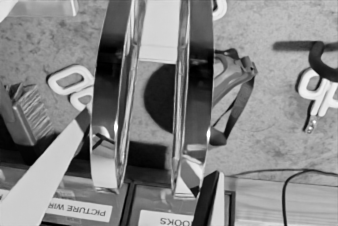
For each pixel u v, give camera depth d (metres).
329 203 0.685
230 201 0.550
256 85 0.573
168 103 0.620
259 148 0.665
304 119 0.607
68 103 0.647
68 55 0.577
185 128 0.150
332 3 0.467
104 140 0.152
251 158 0.685
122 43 0.154
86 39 0.554
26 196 0.127
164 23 0.241
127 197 0.541
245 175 0.720
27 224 0.122
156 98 0.615
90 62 0.582
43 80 0.618
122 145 0.223
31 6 0.504
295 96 0.577
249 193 0.699
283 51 0.526
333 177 0.695
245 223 0.667
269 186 0.710
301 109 0.593
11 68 0.609
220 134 0.618
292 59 0.533
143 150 0.706
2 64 0.605
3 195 0.536
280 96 0.581
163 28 0.245
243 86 0.575
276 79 0.561
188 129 0.150
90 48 0.564
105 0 0.507
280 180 0.718
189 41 0.157
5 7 0.420
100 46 0.153
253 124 0.628
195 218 0.179
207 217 0.174
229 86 0.506
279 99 0.585
